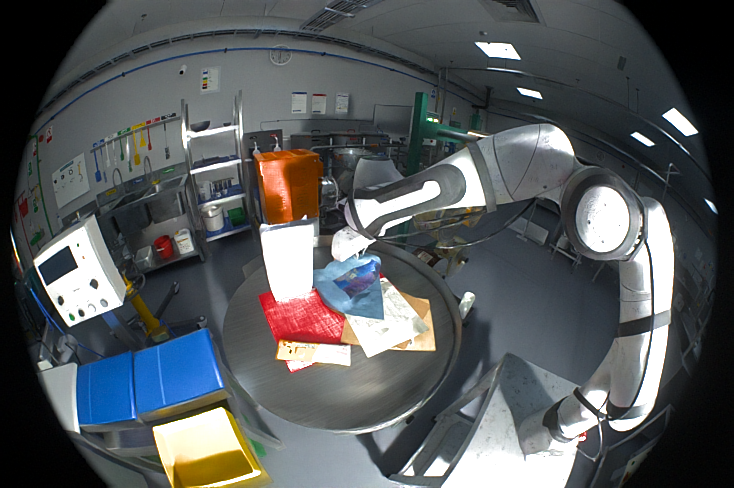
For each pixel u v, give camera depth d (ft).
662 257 0.243
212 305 5.021
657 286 0.263
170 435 0.812
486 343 4.659
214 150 6.676
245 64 5.608
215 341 4.109
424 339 1.969
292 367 1.622
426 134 2.775
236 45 4.891
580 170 0.549
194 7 2.299
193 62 4.242
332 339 1.927
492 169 0.831
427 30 6.263
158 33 2.374
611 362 0.557
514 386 1.426
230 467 0.816
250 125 7.139
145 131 4.339
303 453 2.446
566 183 0.628
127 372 0.918
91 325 2.660
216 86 5.405
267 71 6.312
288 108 7.747
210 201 6.192
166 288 5.131
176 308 4.608
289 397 1.384
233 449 0.971
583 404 0.589
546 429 0.778
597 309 5.189
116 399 0.619
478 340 4.758
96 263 0.757
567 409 0.704
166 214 4.987
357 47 7.412
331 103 8.792
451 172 0.906
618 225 0.354
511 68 7.692
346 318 2.135
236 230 7.258
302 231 1.951
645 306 0.319
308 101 8.102
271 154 4.452
